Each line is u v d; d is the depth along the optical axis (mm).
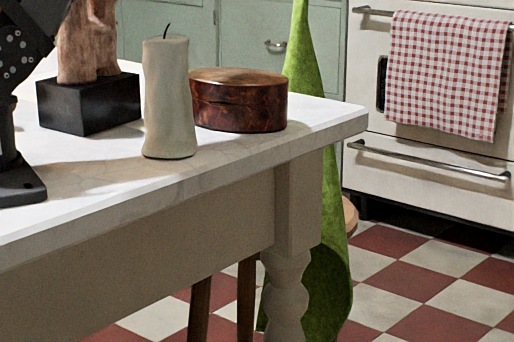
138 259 859
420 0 2505
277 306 1068
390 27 2541
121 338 2132
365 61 2626
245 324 1646
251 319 1647
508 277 2464
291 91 1146
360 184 2756
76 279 800
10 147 770
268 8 2814
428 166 2579
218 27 2974
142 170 800
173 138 826
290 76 1143
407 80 2463
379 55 2592
